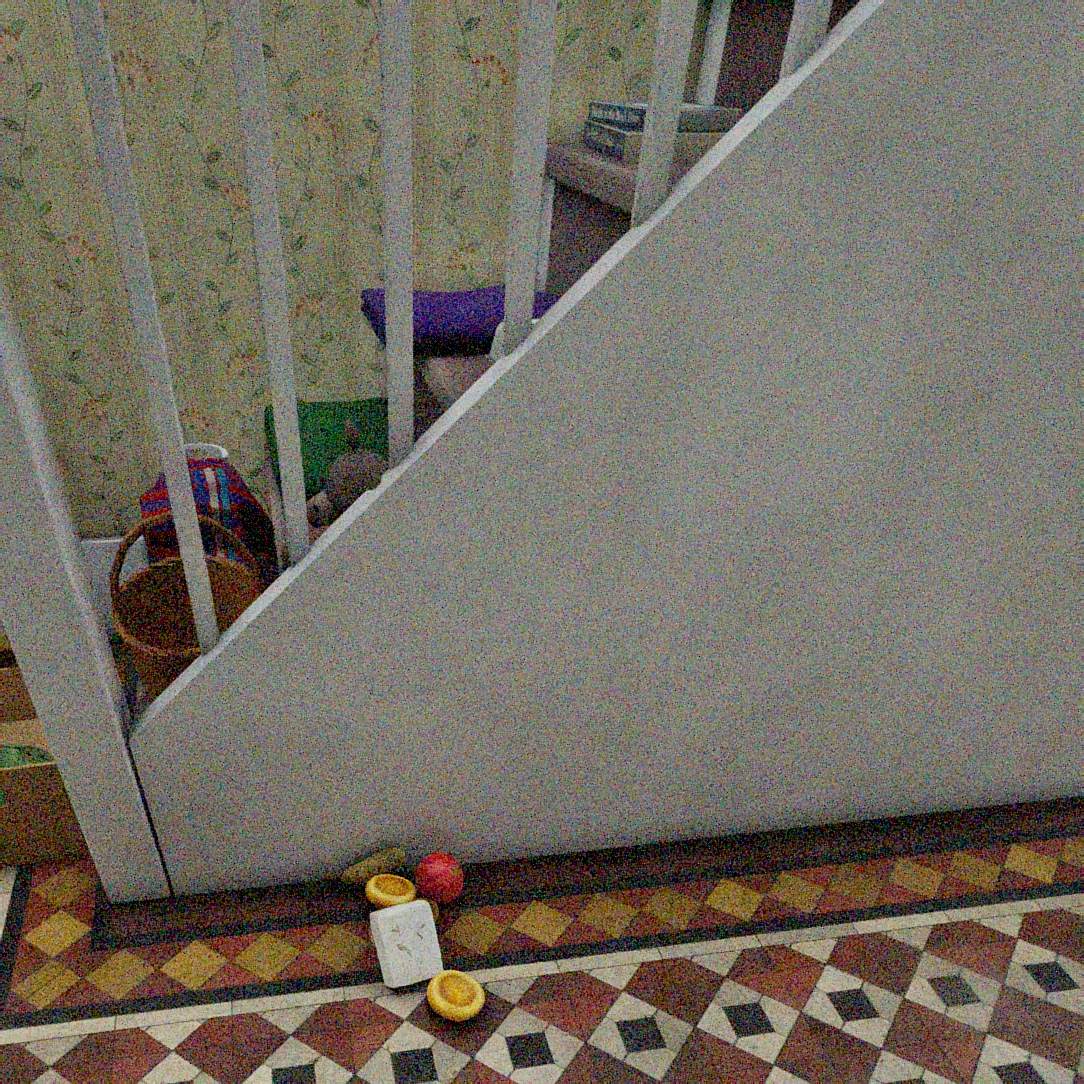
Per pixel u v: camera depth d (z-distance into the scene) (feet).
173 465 2.866
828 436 3.084
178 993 3.735
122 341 4.728
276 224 2.461
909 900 4.185
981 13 2.327
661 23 2.332
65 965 3.839
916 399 3.043
